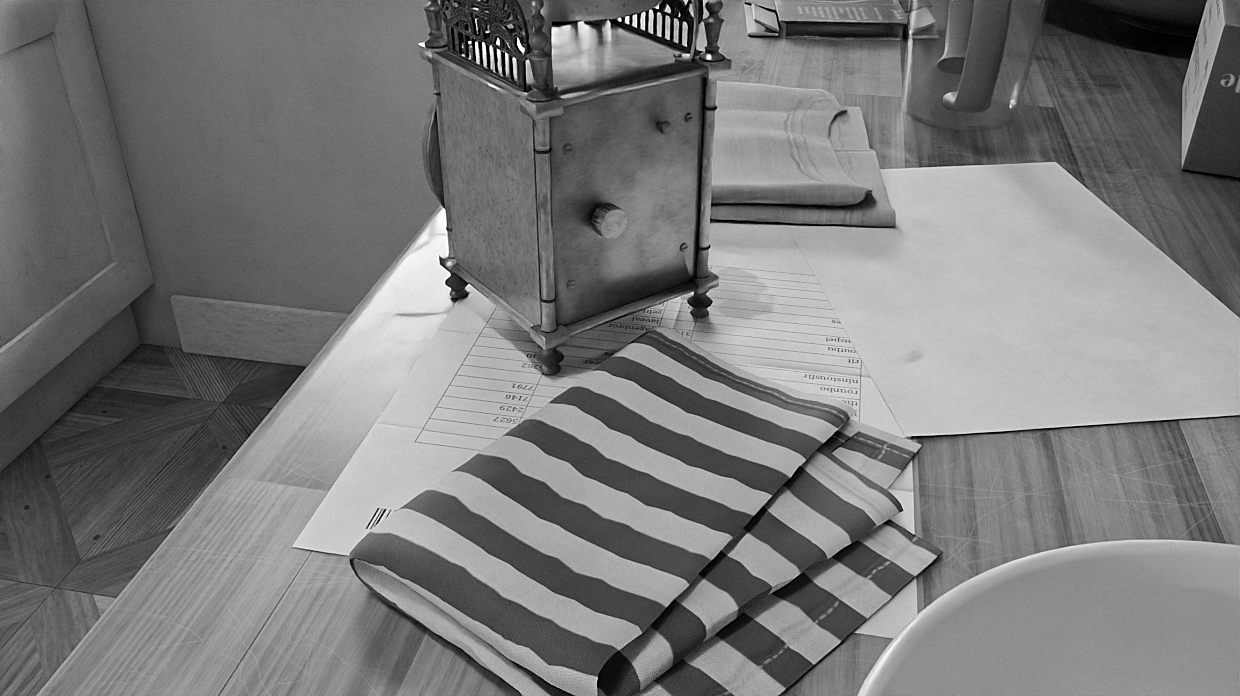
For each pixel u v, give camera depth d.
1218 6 0.528
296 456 0.337
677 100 0.357
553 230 0.351
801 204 0.473
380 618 0.279
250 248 1.940
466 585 0.267
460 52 0.359
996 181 0.514
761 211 0.473
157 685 0.261
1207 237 0.464
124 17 1.755
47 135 1.712
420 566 0.272
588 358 0.383
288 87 1.759
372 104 1.743
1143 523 0.310
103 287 1.876
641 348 0.366
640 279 0.383
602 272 0.371
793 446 0.324
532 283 0.364
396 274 0.437
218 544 0.303
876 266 0.440
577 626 0.258
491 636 0.258
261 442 0.343
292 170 1.838
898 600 0.284
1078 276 0.433
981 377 0.372
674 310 0.412
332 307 1.969
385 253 1.885
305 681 0.262
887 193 0.502
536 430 0.327
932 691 0.201
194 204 1.916
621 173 0.357
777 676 0.261
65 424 1.884
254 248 1.938
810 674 0.263
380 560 0.278
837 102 0.589
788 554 0.287
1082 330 0.399
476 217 0.384
